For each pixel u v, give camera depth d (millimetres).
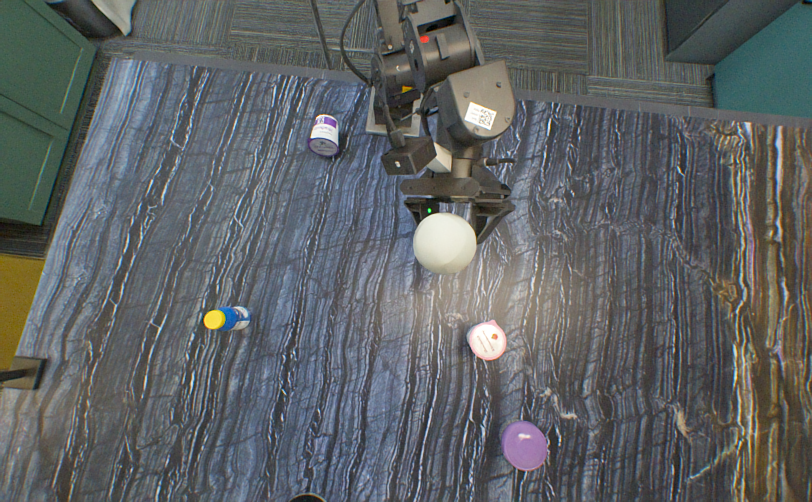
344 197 712
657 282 677
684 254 688
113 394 634
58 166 1395
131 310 665
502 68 303
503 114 309
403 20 384
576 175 722
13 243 1408
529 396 634
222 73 770
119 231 697
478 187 335
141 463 611
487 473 608
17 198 1265
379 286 675
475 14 1635
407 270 681
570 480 606
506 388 637
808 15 1152
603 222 701
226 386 637
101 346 651
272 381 639
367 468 610
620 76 1568
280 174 722
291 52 1592
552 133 741
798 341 654
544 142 737
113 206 707
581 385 638
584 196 713
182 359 647
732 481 606
